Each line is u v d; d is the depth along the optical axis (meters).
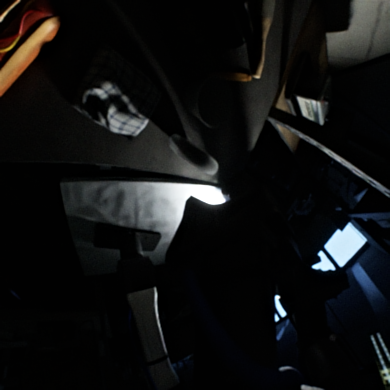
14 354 2.739
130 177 0.299
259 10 0.117
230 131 0.288
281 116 0.294
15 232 0.840
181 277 0.068
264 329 0.051
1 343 0.498
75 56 0.106
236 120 0.275
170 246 0.130
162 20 0.117
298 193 0.901
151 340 0.216
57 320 0.589
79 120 0.161
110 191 0.276
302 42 0.188
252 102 0.258
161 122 0.222
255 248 0.051
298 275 0.137
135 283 0.261
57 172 0.836
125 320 2.927
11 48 0.053
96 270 0.402
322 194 0.798
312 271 0.119
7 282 0.736
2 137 0.103
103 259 0.386
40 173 0.758
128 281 0.250
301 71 0.240
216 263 0.067
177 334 3.109
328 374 0.063
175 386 0.187
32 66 0.084
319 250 3.666
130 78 0.147
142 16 0.106
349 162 0.155
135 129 0.198
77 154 0.189
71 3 0.066
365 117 0.275
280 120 0.299
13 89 0.084
